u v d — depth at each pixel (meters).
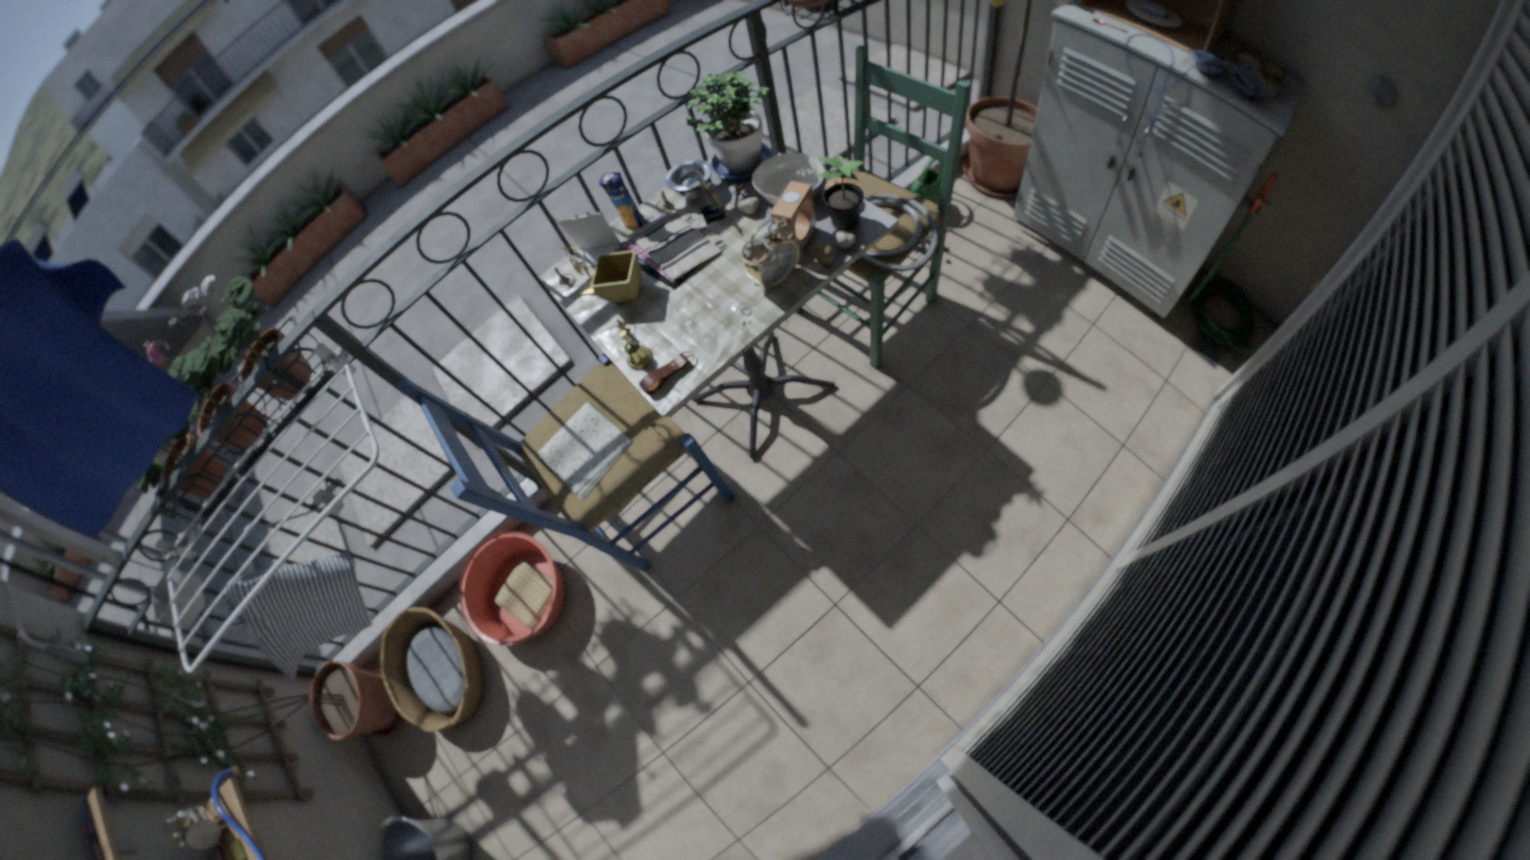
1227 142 1.029
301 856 0.862
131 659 0.785
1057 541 1.443
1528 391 0.165
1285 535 0.605
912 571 1.491
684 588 1.583
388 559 1.797
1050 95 1.409
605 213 2.408
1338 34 0.746
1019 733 0.979
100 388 0.351
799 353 1.879
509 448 1.340
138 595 1.978
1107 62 1.168
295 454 2.143
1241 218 1.463
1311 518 0.554
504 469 1.136
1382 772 0.158
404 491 1.885
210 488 0.937
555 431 1.377
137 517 2.269
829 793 1.251
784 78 2.699
